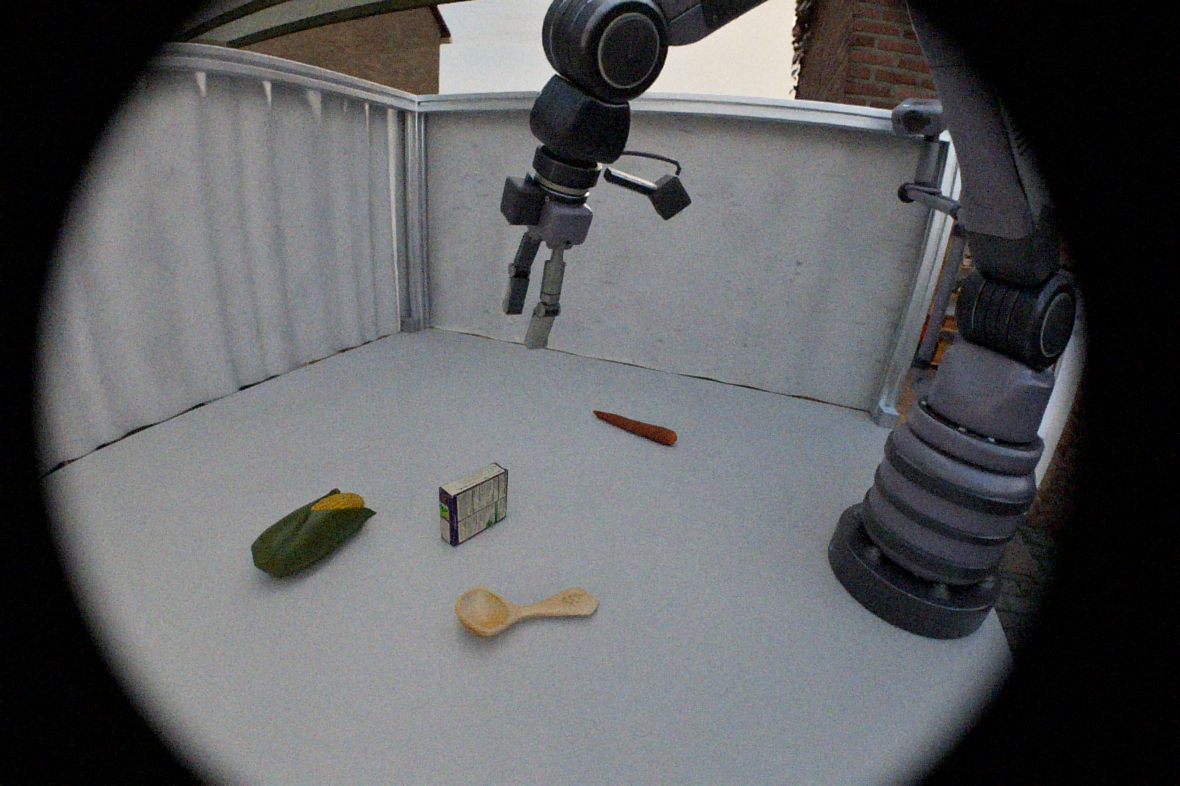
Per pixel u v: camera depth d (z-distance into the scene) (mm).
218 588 445
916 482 444
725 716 370
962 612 422
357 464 687
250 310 884
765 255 1010
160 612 403
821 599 499
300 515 477
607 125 269
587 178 294
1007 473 396
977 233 371
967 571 423
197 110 681
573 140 267
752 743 347
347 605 450
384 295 1256
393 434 780
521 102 1036
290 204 919
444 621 445
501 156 1147
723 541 587
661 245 1086
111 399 662
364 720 344
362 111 1026
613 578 516
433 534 561
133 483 582
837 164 891
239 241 828
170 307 734
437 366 1094
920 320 892
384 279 1241
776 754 338
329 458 696
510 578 505
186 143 683
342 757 314
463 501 530
